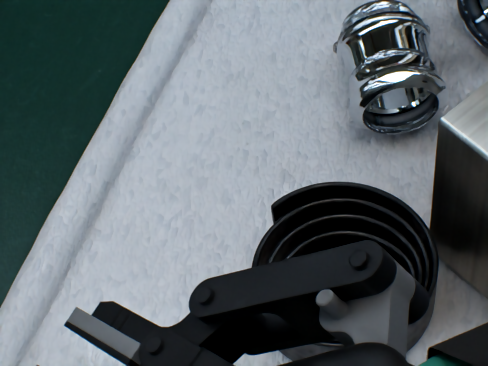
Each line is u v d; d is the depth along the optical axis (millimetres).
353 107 684
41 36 829
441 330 643
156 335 316
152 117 742
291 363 285
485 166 551
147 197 708
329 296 286
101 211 706
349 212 658
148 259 684
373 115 709
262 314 324
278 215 661
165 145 728
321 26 766
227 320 309
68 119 788
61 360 655
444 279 660
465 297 653
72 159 770
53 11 841
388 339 278
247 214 694
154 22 826
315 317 301
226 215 695
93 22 832
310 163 709
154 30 763
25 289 666
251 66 754
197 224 694
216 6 785
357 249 289
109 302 343
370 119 705
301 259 299
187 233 692
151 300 670
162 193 708
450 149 569
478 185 569
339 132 720
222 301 308
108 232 699
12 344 650
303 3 778
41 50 823
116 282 679
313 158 711
